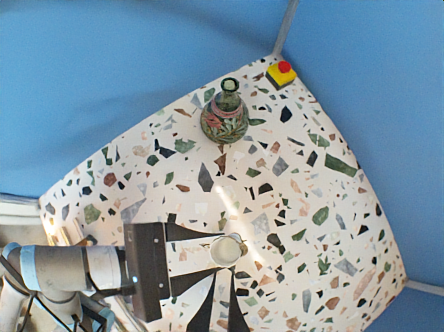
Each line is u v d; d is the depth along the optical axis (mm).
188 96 626
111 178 583
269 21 476
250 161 590
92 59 311
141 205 569
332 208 566
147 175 584
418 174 362
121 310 494
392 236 544
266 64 649
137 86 463
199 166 588
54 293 188
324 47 452
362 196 571
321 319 503
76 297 227
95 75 350
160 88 524
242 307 518
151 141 601
